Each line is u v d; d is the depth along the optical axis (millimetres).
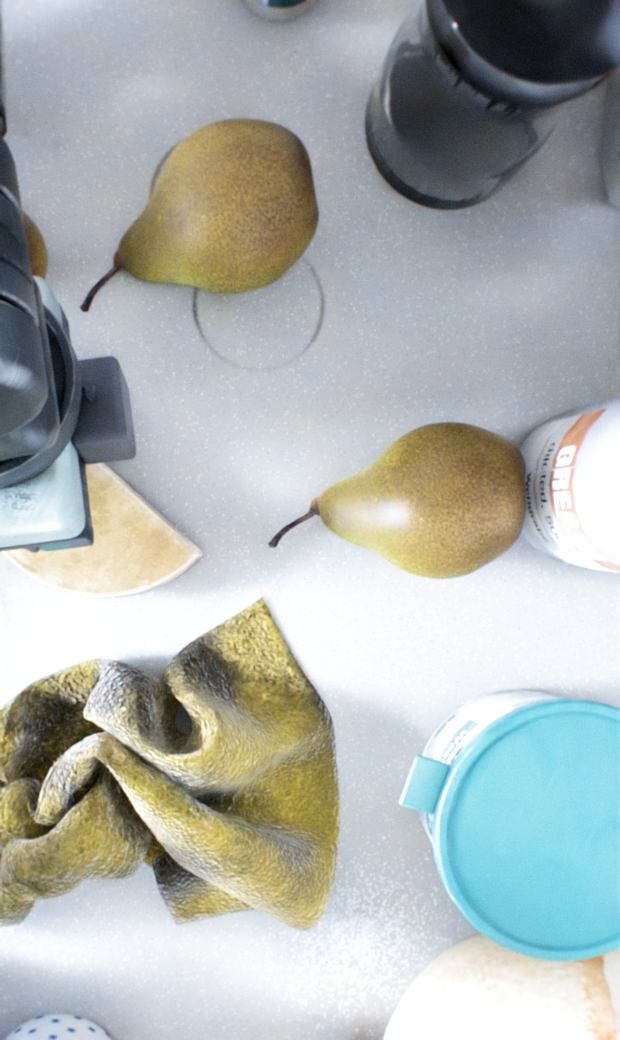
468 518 475
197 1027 570
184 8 520
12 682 547
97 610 546
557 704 475
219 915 563
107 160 525
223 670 548
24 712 532
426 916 570
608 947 487
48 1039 514
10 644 545
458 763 476
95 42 519
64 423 332
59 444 339
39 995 564
